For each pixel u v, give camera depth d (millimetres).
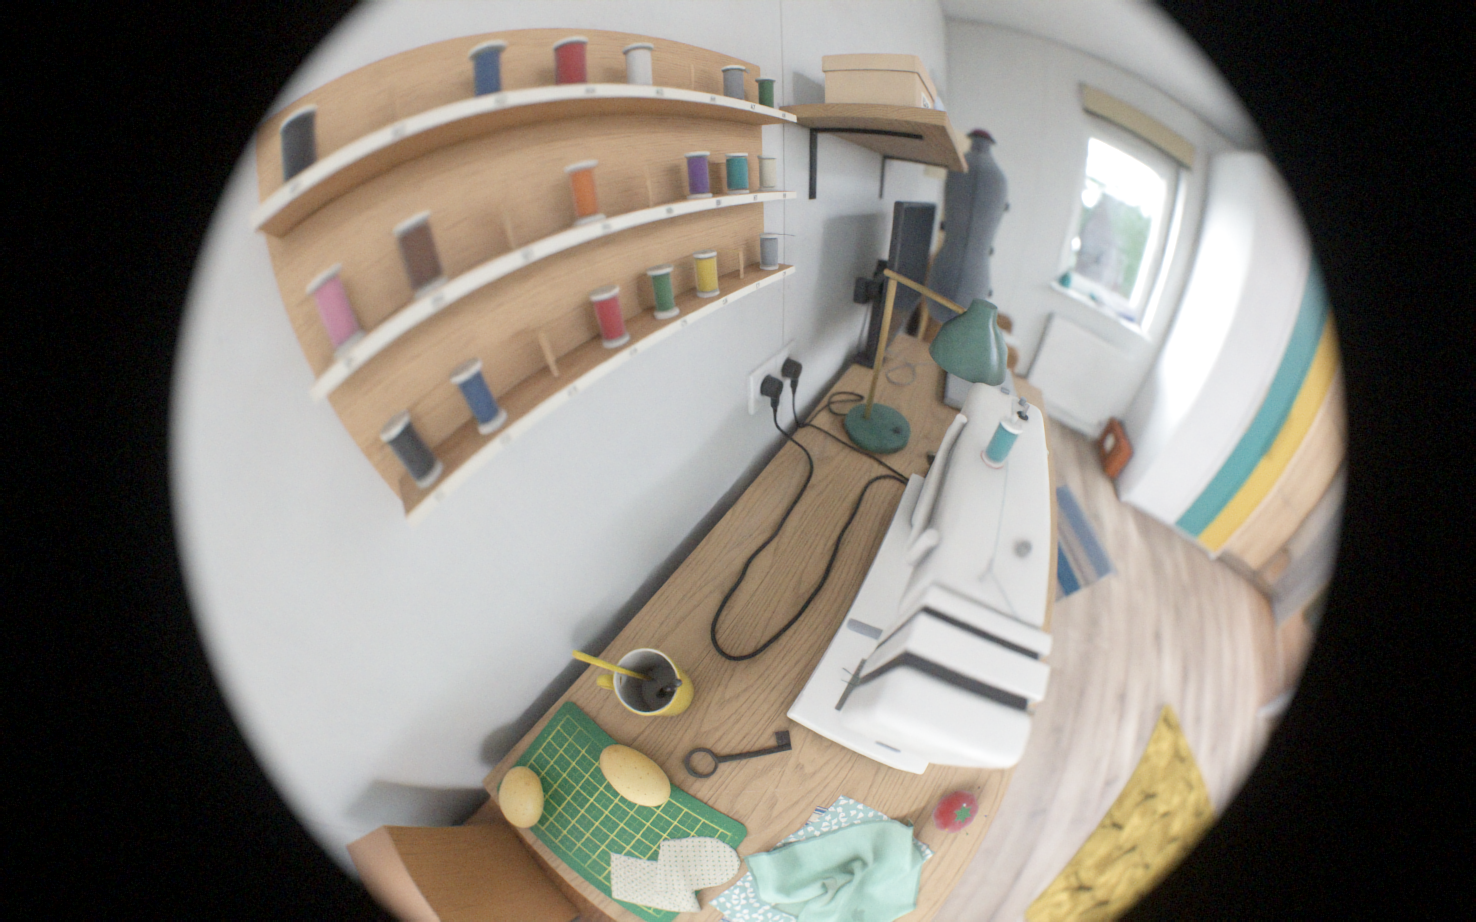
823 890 142
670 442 442
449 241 130
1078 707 644
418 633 178
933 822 202
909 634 167
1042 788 464
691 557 517
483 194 133
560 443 293
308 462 81
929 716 127
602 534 387
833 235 610
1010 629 155
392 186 75
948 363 389
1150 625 733
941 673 147
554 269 210
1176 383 884
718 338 444
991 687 134
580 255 223
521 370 221
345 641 100
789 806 250
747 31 203
